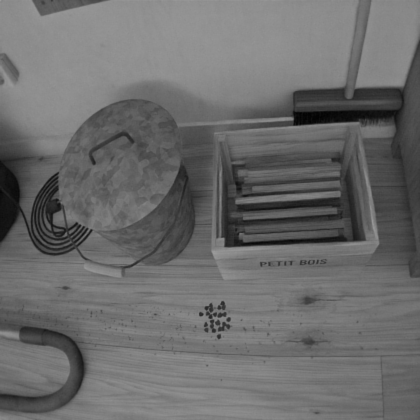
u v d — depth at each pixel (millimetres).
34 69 859
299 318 839
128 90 917
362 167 757
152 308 911
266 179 872
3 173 1035
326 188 827
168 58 821
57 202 1054
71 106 978
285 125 975
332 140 850
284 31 735
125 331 899
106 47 799
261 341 835
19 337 902
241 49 786
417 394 724
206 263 932
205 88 898
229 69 839
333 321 822
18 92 932
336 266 797
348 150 843
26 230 1073
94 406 838
